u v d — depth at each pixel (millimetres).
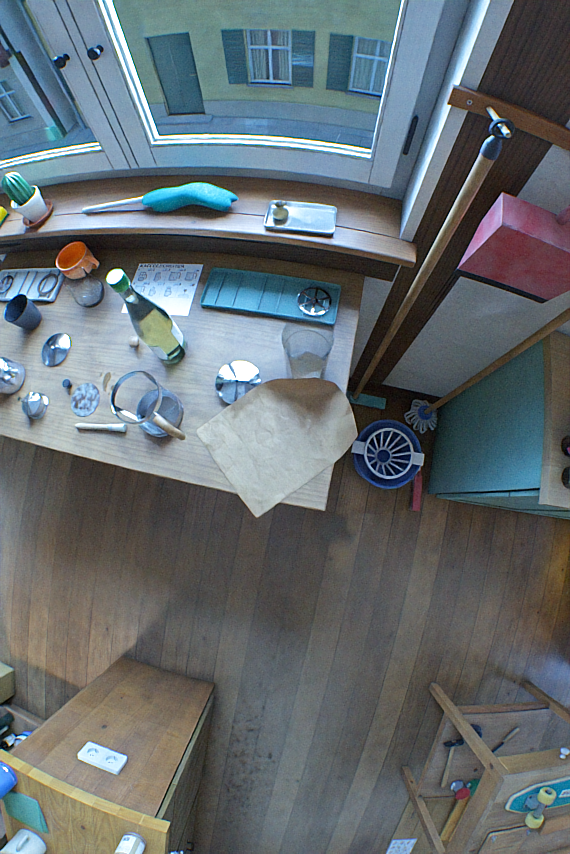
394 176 606
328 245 646
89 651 1433
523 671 1432
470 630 1478
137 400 742
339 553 1541
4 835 485
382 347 948
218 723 1388
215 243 769
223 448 725
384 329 1053
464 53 265
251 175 671
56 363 750
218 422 733
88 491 1570
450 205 521
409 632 1480
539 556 1537
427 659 1455
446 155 420
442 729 1179
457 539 1554
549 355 783
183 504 1568
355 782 1329
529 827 615
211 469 719
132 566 1515
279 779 1331
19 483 1568
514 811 648
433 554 1542
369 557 1539
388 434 1525
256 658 1454
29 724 1238
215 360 758
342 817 1281
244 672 1441
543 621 1478
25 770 560
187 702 1213
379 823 1269
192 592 1502
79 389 744
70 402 740
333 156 554
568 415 749
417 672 1444
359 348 1232
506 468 947
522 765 757
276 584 1515
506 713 1173
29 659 1405
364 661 1455
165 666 1435
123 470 1590
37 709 1351
